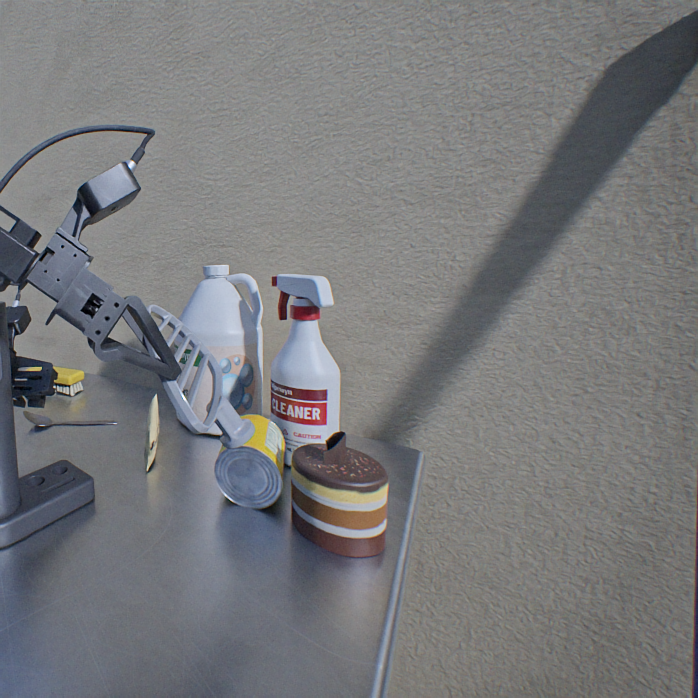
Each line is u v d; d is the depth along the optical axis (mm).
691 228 396
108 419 715
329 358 501
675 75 393
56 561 370
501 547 523
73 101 1019
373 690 248
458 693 574
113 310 271
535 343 481
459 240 520
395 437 595
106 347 276
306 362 497
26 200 1218
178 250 838
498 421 512
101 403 803
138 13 845
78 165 1032
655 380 421
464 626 560
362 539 355
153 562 363
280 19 646
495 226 495
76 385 880
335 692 247
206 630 293
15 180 1249
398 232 565
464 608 558
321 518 368
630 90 412
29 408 793
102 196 289
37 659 277
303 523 386
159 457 563
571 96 441
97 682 260
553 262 463
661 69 398
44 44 1076
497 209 492
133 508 447
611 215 430
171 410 745
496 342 505
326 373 489
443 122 518
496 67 479
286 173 665
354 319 617
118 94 909
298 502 392
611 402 444
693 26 383
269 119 675
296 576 339
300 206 655
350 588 324
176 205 829
